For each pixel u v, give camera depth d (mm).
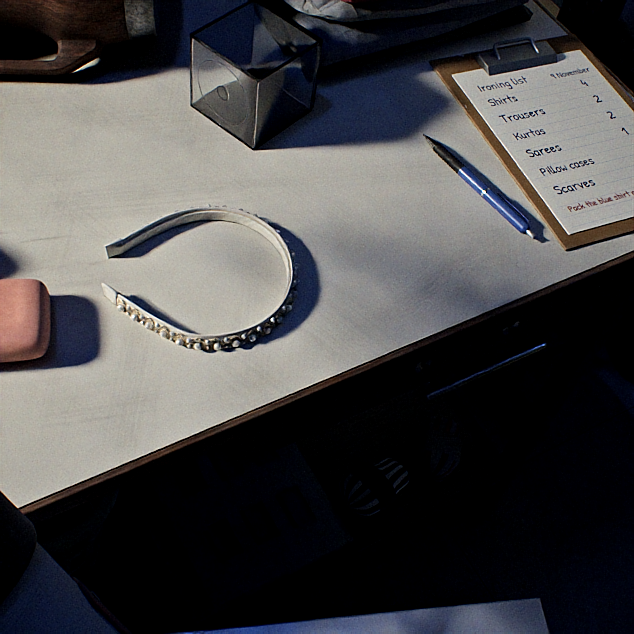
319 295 670
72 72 781
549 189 762
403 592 1301
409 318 668
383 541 1183
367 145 773
